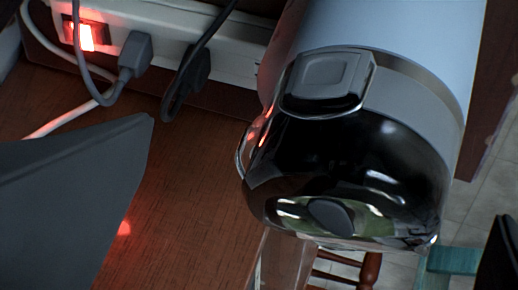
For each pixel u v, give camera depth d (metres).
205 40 0.505
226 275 0.644
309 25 0.308
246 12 0.574
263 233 0.669
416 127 0.266
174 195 0.689
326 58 0.273
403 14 0.290
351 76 0.263
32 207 0.102
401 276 2.254
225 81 0.595
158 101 0.751
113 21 0.580
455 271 1.767
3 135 0.722
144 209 0.679
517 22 0.497
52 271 0.113
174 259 0.651
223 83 0.654
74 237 0.118
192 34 0.564
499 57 0.528
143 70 0.580
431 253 1.818
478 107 0.575
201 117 0.741
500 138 1.636
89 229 0.123
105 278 0.638
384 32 0.284
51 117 0.736
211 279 0.642
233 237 0.666
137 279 0.639
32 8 0.654
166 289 0.635
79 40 0.514
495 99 0.562
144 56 0.574
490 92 0.558
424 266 1.786
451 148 0.279
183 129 0.732
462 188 1.822
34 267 0.107
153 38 0.582
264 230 0.671
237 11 0.574
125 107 0.746
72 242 0.117
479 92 0.562
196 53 0.503
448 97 0.282
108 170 0.123
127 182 0.134
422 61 0.280
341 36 0.287
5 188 0.093
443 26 0.295
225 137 0.728
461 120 0.290
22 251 0.102
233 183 0.698
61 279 0.117
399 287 2.312
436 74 0.281
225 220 0.676
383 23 0.287
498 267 0.113
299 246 0.962
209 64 0.576
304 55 0.280
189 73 0.558
